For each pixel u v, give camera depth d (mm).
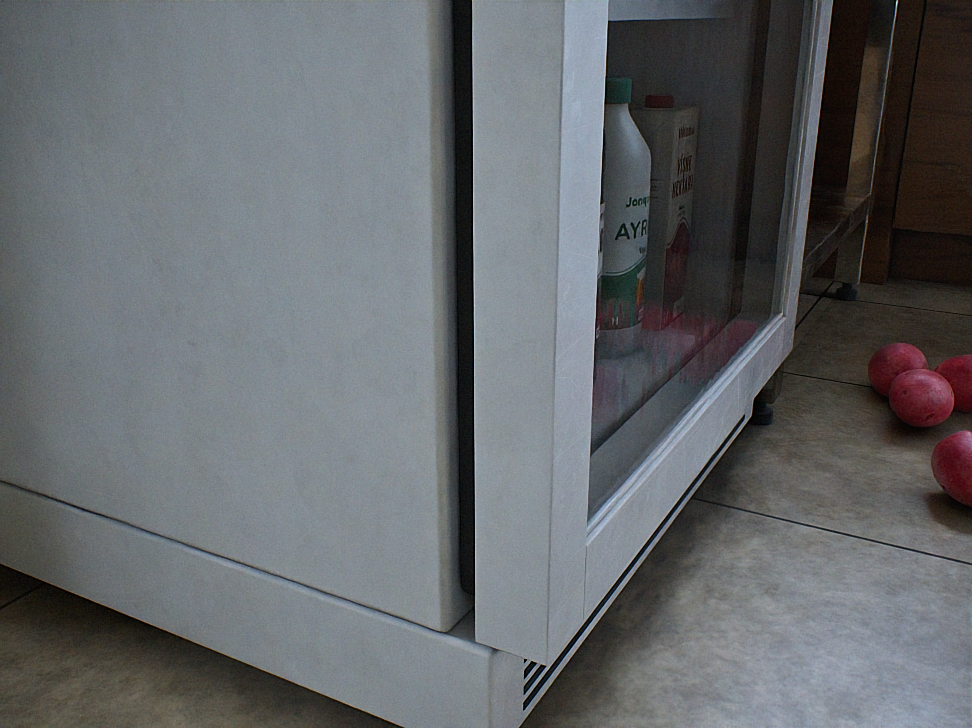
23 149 608
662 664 709
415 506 538
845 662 711
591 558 562
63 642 734
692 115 922
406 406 519
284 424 569
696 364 833
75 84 567
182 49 519
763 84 904
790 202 920
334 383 540
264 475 592
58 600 786
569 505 515
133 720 653
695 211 980
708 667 705
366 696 609
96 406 653
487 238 462
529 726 647
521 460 493
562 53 416
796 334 1428
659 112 888
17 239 639
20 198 624
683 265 979
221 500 619
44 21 564
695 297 1008
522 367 475
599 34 445
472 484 529
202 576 653
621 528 603
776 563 838
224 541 630
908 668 704
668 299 956
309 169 502
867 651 723
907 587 803
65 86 572
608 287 854
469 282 489
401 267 492
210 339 578
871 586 804
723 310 998
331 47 472
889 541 872
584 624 675
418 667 577
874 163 1502
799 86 888
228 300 560
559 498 501
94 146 576
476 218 462
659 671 701
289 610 620
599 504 598
